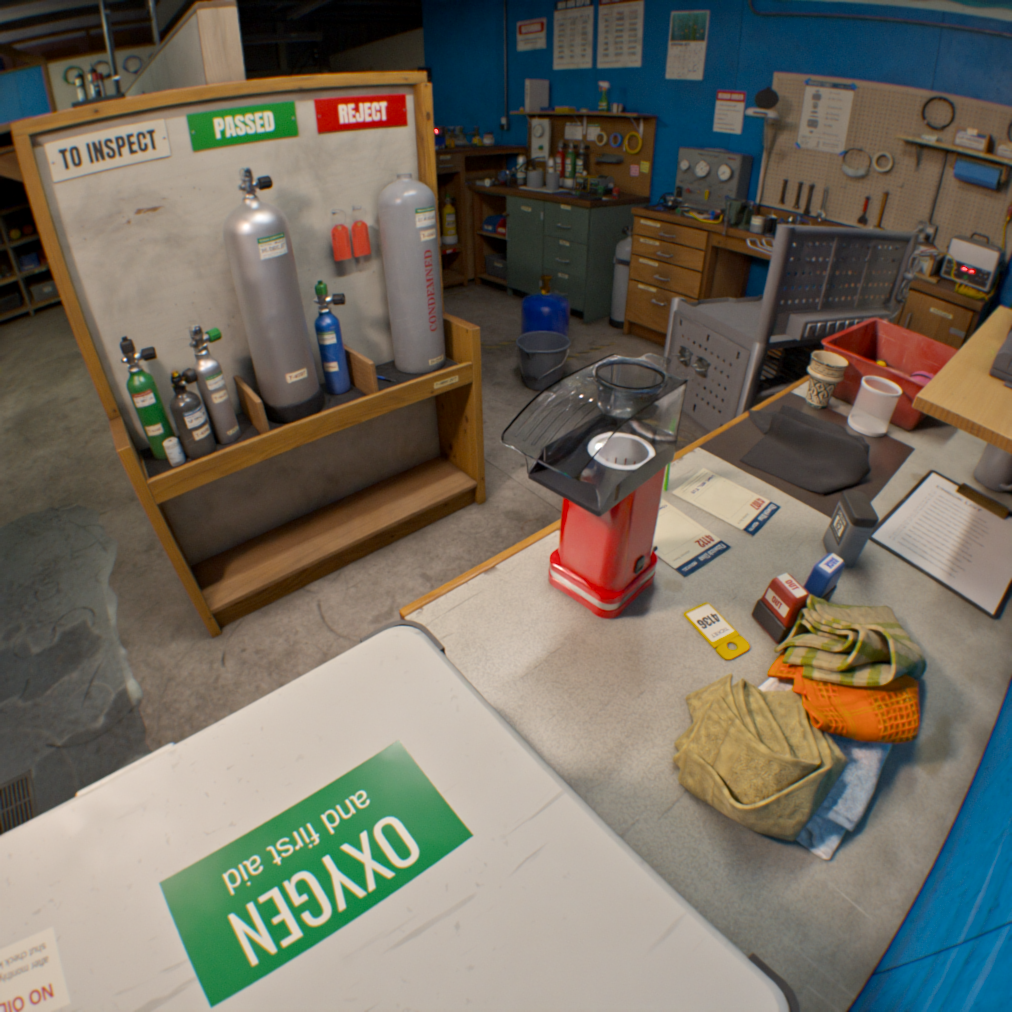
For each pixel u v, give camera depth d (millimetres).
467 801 287
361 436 2084
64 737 1399
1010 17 1604
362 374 1748
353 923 233
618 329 3942
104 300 1283
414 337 1813
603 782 494
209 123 1223
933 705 530
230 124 1258
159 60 1499
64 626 1747
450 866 258
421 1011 201
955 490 846
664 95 3303
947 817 427
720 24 2756
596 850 264
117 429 1356
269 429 1555
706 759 475
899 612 643
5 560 2017
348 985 209
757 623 642
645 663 603
